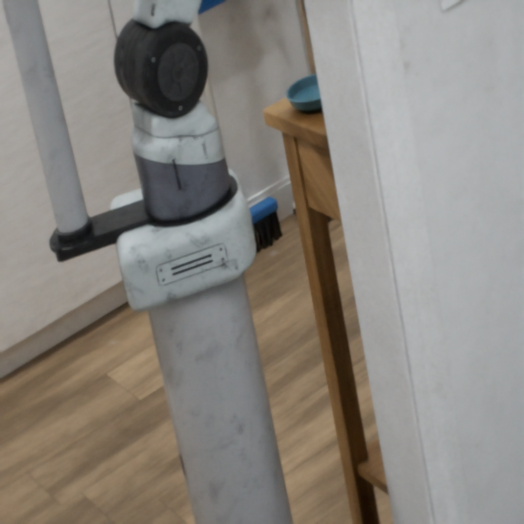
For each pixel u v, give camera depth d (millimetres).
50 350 4019
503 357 2450
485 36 2293
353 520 2938
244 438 2522
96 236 2411
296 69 4241
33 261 3891
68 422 3702
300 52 4238
